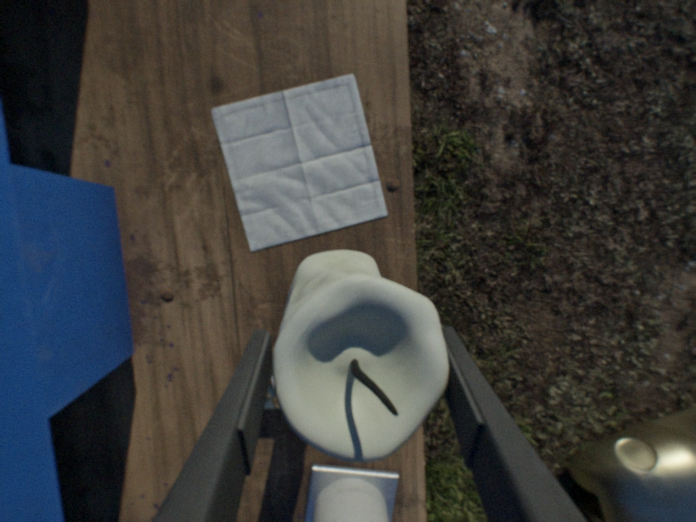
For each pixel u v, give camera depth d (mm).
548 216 1021
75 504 434
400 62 406
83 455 429
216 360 427
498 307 1034
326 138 409
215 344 425
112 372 421
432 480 1087
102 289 350
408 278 431
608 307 1063
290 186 412
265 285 422
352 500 406
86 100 391
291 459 445
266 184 410
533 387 1070
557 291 1052
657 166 1031
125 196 403
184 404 430
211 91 398
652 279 1066
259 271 420
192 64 394
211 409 433
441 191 995
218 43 393
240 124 402
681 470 902
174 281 415
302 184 412
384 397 75
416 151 987
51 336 281
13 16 379
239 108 400
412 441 452
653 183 1036
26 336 258
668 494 892
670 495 890
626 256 1053
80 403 423
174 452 435
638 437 998
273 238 416
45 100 389
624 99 1008
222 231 413
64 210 304
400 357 92
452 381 88
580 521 54
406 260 429
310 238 420
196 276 416
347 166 413
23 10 379
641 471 927
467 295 1020
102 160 398
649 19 991
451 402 89
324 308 86
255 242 416
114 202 380
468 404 77
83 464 430
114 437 429
